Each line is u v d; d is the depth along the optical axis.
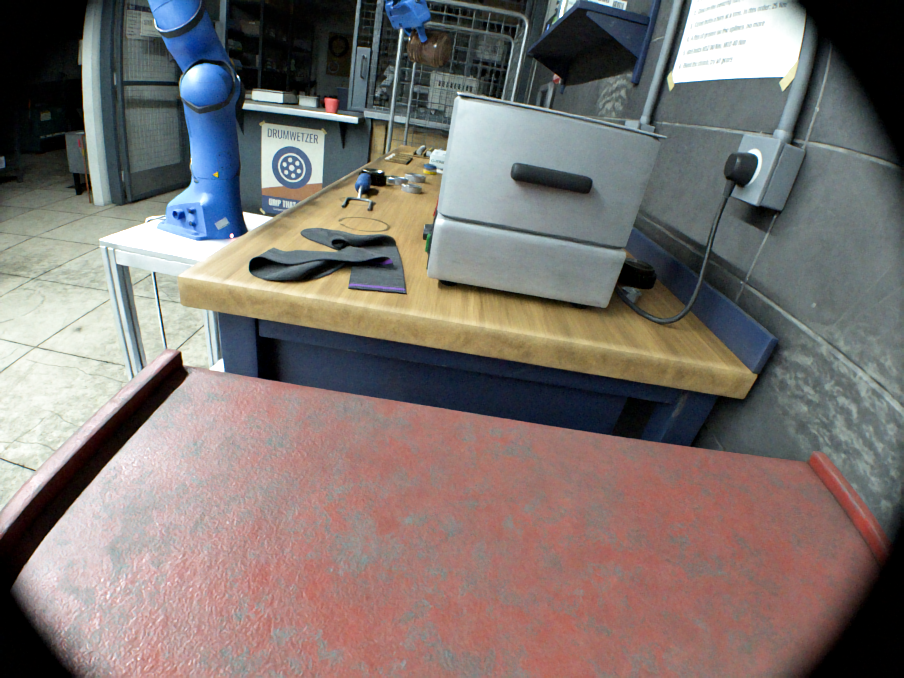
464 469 0.255
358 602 0.176
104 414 0.225
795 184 0.480
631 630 0.181
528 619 0.181
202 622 0.156
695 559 0.220
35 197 3.431
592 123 0.449
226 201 0.990
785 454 0.444
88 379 1.567
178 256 0.894
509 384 0.602
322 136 3.183
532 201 0.492
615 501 0.251
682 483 0.272
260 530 0.198
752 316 0.536
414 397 0.622
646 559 0.217
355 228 0.731
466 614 0.179
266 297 0.477
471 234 0.515
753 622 0.188
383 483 0.236
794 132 0.485
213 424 0.252
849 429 0.366
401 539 0.207
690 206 0.726
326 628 0.164
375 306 0.481
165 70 3.774
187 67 0.832
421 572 0.194
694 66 0.749
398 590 0.184
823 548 0.234
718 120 0.662
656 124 0.897
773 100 0.527
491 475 0.254
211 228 0.991
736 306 0.546
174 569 0.172
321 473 0.234
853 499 0.260
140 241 0.929
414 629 0.170
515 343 0.489
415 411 0.294
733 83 0.624
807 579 0.213
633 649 0.173
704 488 0.271
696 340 0.549
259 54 4.731
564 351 0.491
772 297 0.504
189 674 0.138
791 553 0.229
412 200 1.001
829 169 0.425
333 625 0.166
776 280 0.500
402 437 0.270
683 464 0.289
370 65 2.897
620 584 0.202
